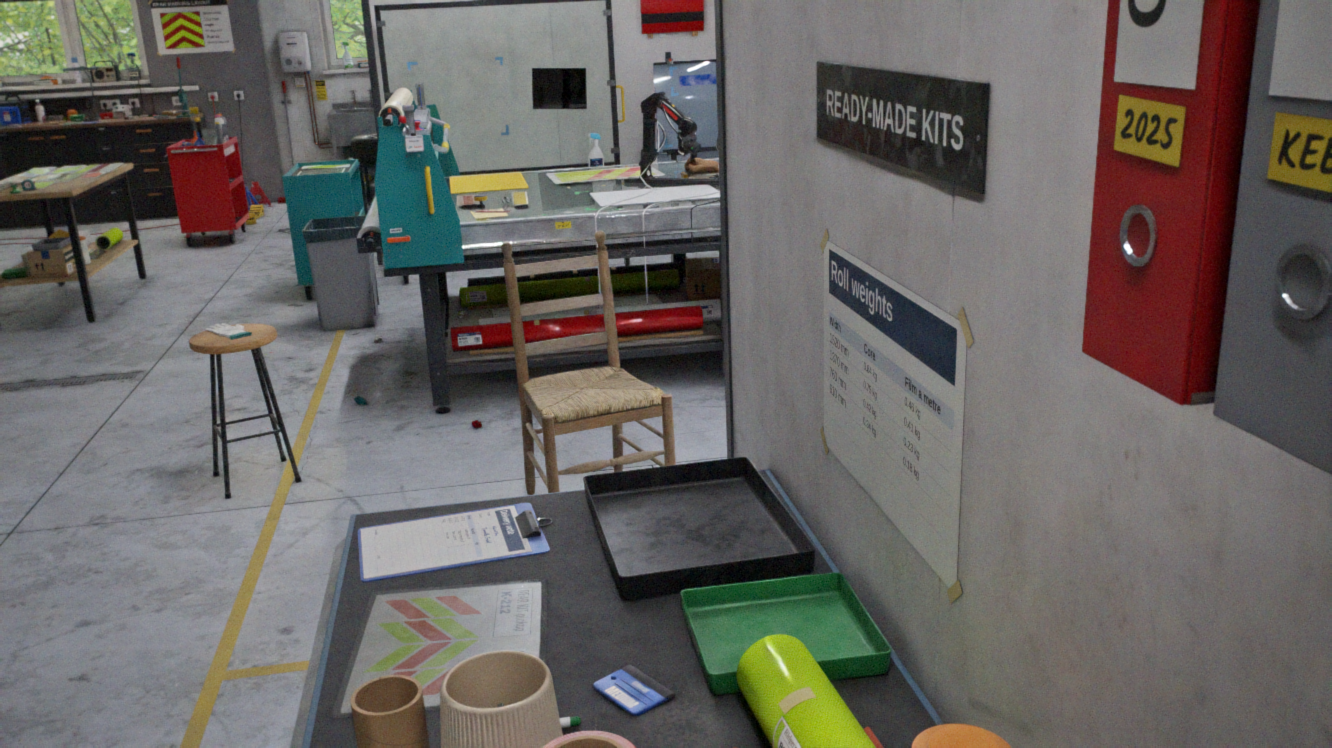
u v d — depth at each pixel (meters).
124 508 4.461
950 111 1.330
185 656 3.391
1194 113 0.415
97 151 10.949
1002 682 1.348
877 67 1.561
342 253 6.718
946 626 1.506
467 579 1.982
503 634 1.794
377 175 4.823
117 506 4.482
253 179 11.540
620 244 5.217
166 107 11.449
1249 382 0.407
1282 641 0.848
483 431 5.098
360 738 1.374
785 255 2.122
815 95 1.849
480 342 5.428
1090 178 1.051
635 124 8.470
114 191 11.083
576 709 1.600
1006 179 1.216
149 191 11.136
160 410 5.585
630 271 6.488
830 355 1.898
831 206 1.821
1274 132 0.382
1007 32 1.183
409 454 4.872
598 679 1.668
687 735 1.531
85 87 11.326
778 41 2.033
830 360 1.901
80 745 2.992
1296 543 0.823
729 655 1.706
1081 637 1.149
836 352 1.864
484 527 2.169
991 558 1.345
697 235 5.180
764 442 2.432
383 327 6.889
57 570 3.972
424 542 2.119
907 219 1.506
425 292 5.156
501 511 2.235
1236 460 0.881
